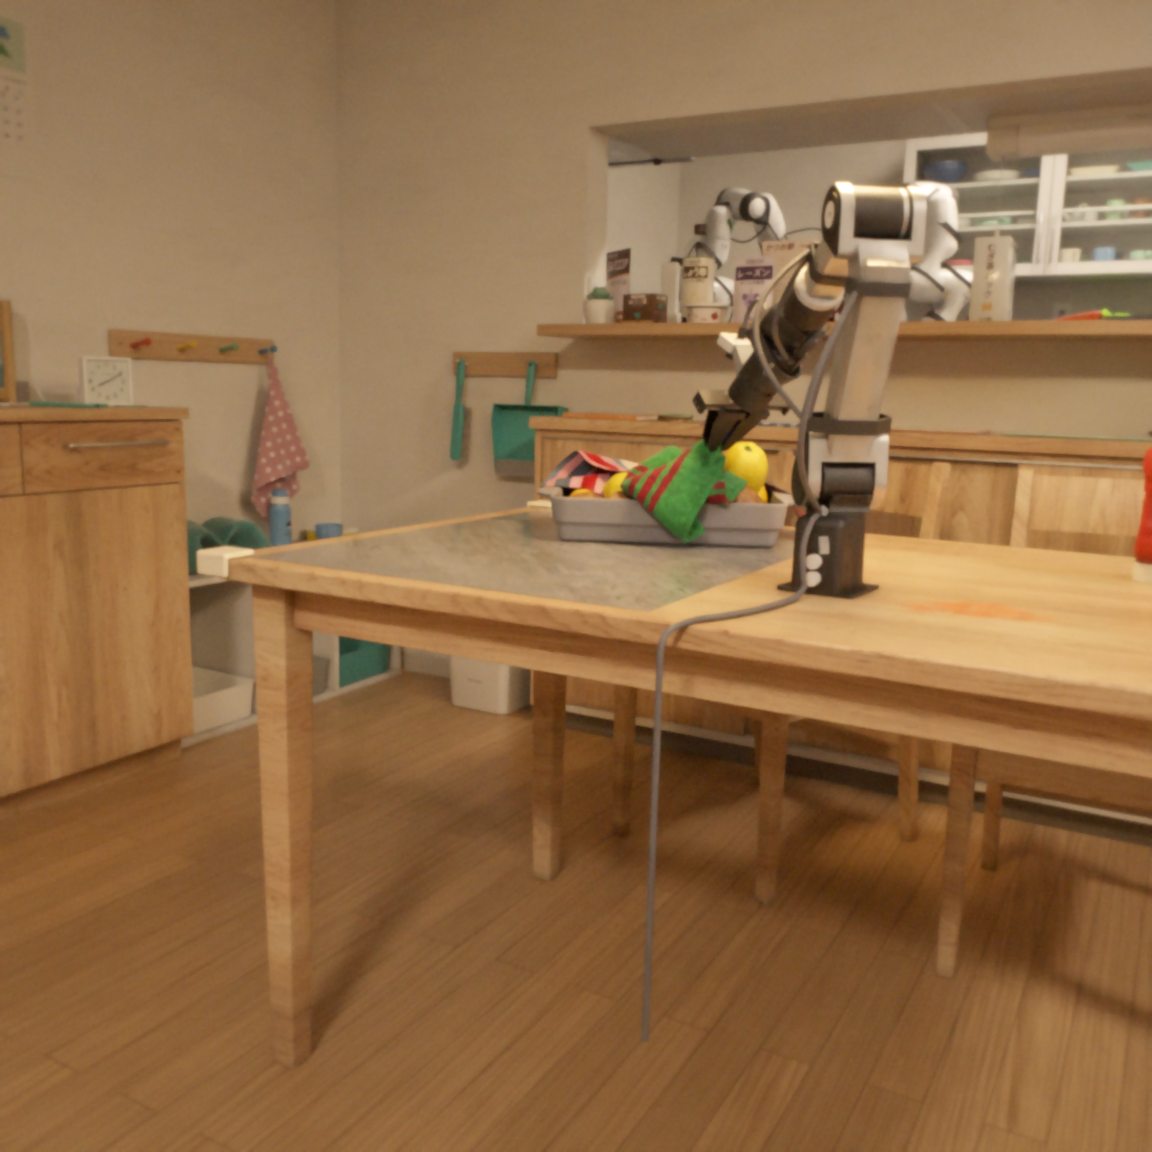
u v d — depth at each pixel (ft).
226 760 8.685
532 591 3.865
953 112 8.901
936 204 11.864
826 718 3.399
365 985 5.506
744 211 12.757
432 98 10.482
